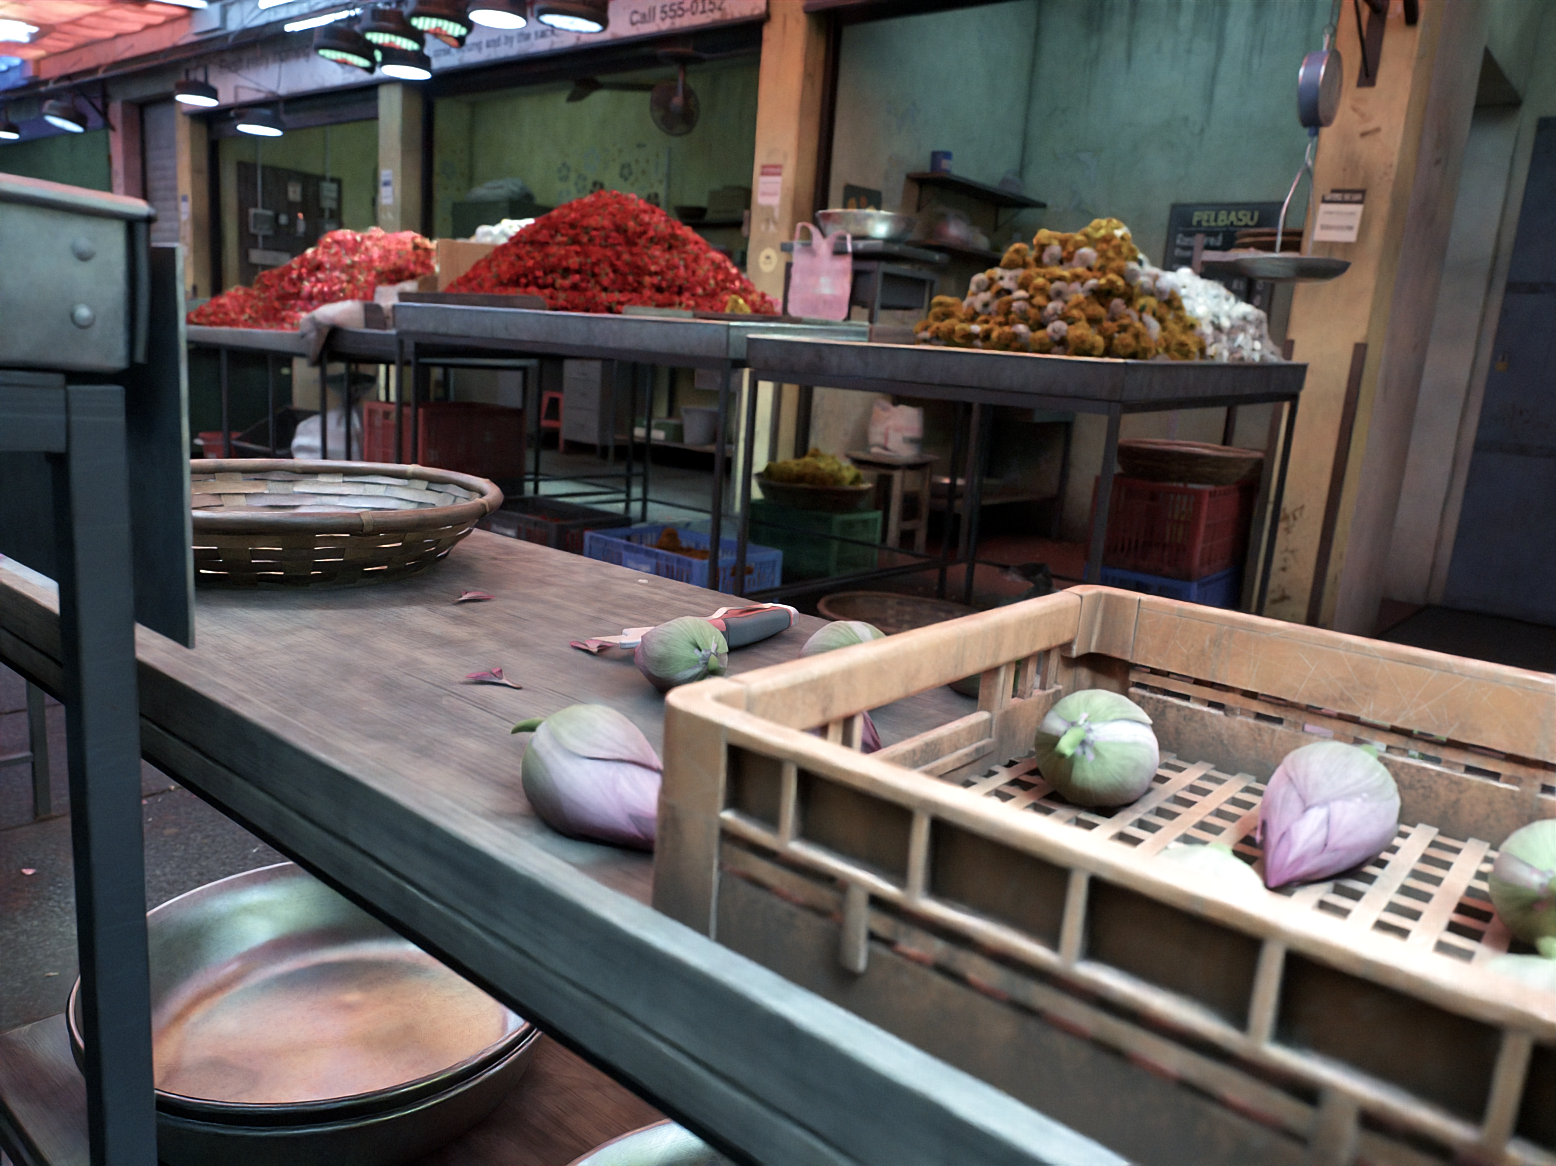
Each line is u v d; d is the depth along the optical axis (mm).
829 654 425
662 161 8396
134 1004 455
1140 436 5779
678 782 357
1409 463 4981
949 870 303
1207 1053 258
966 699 690
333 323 4294
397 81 6388
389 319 4149
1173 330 2483
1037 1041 285
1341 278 3397
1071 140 5843
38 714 1946
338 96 7055
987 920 293
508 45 5690
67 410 397
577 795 446
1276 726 548
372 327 4183
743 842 350
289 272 5492
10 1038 973
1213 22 5334
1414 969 225
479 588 886
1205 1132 259
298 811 466
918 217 5406
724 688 374
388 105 6469
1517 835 403
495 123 9595
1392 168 3281
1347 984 240
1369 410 3569
